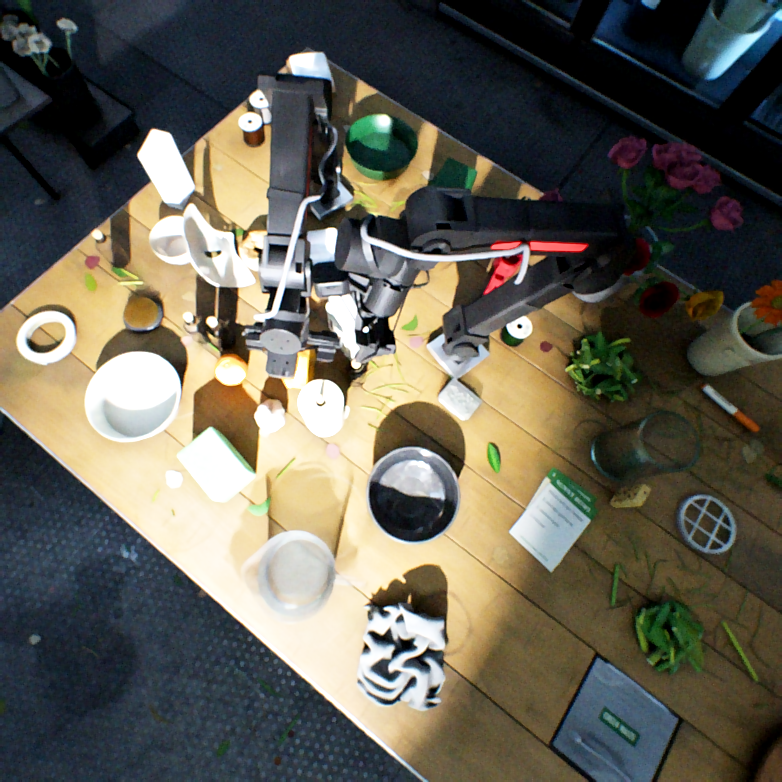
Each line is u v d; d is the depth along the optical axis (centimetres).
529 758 75.6
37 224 202.8
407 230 56.6
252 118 107.1
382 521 83.2
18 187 208.1
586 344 96.1
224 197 106.0
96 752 145.9
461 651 79.9
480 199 53.6
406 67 242.1
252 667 155.3
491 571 84.2
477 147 228.1
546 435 92.6
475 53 247.8
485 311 77.0
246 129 106.0
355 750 149.6
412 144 110.3
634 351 99.3
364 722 76.0
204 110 227.1
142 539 165.7
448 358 94.7
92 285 97.3
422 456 86.5
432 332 98.2
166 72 233.3
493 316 75.6
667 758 76.7
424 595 82.4
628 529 87.7
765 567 86.9
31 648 153.7
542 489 89.1
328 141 82.8
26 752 145.0
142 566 163.0
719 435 94.5
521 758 75.6
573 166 227.5
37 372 91.2
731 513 89.7
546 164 227.1
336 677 77.8
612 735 77.3
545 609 82.7
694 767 76.4
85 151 204.5
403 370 95.3
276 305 65.6
